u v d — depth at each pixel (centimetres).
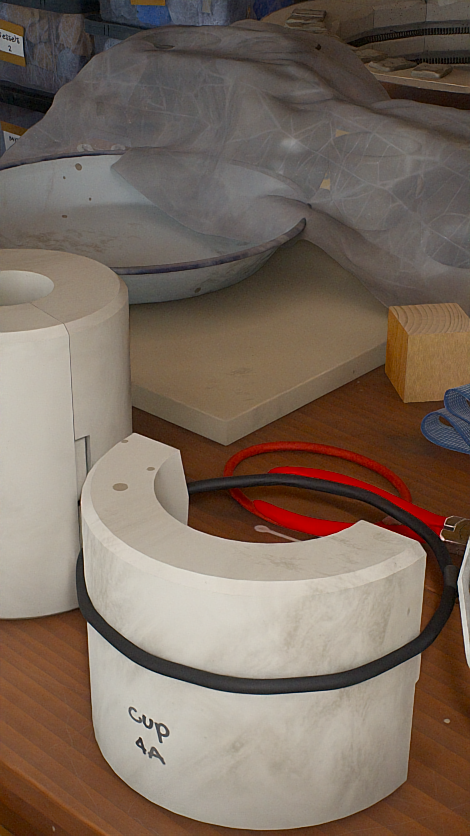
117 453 58.2
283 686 50.7
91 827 55.3
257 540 74.9
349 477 76.7
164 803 55.5
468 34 225.3
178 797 54.8
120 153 120.7
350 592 50.0
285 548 51.5
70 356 62.3
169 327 96.9
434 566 72.7
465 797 56.8
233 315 99.0
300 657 50.7
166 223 116.8
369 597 50.5
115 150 120.7
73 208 118.6
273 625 49.9
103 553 52.6
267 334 95.9
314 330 96.6
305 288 103.9
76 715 61.4
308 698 51.7
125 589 52.0
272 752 52.7
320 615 50.0
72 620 68.0
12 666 64.6
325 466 82.5
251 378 89.4
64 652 65.6
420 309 92.0
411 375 89.5
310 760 53.1
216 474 81.5
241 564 50.5
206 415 84.9
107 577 52.8
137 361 91.6
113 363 64.8
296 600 49.5
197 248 111.2
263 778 53.3
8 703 62.1
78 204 119.0
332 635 50.6
